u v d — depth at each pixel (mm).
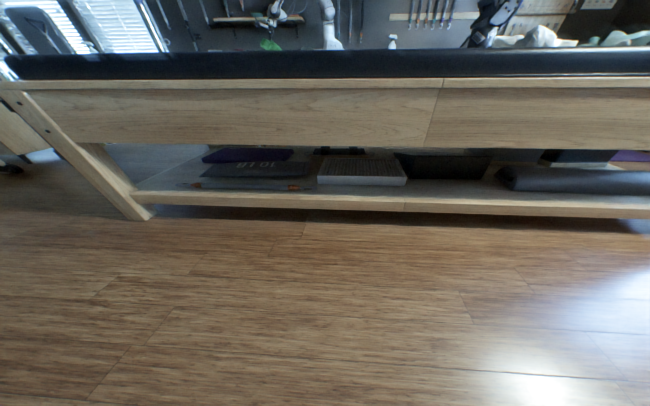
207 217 880
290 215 890
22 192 1086
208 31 2452
